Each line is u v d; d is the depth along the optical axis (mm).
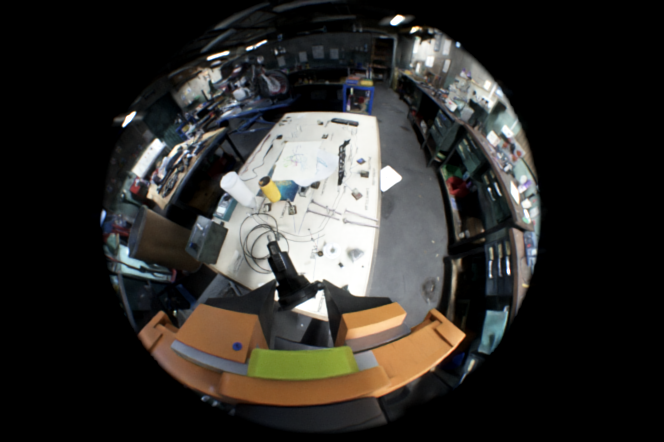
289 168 606
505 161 413
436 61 1014
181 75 1415
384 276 1055
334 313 72
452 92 891
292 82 2612
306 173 580
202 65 1967
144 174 1323
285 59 2097
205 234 387
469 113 651
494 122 476
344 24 1993
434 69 1214
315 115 844
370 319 54
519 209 269
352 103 1650
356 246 429
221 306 53
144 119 1232
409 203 1329
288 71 2100
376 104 2540
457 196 1119
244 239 478
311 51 1856
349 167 577
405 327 52
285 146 691
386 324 53
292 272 107
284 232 475
